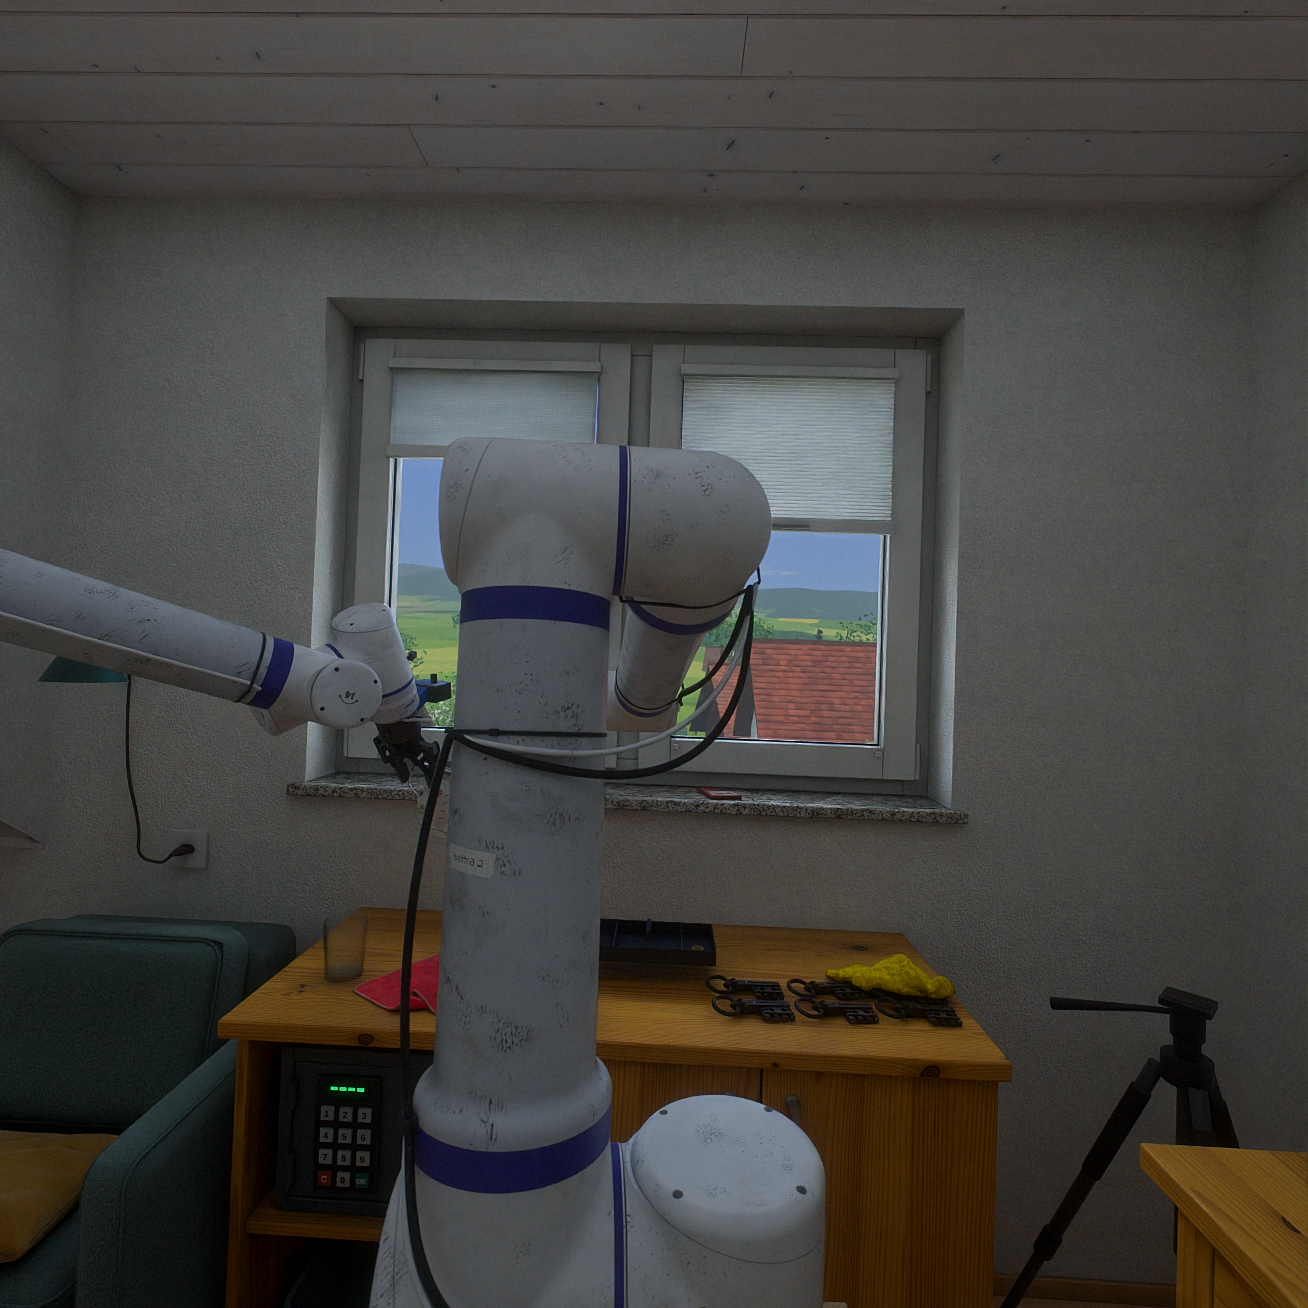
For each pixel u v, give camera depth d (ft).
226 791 5.082
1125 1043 4.835
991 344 4.954
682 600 2.124
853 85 3.964
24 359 4.825
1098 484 4.911
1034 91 3.961
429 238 5.106
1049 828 4.879
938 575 5.289
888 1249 3.394
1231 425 4.887
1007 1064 3.313
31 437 4.898
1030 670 4.903
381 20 3.659
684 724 1.931
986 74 3.859
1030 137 4.304
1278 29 3.530
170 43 3.845
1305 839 4.344
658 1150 1.860
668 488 1.897
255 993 3.723
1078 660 4.893
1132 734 4.871
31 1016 4.070
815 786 5.377
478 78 4.007
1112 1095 4.831
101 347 5.175
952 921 4.890
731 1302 1.618
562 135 4.424
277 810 5.067
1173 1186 2.597
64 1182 3.439
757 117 4.222
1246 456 4.880
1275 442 4.663
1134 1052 4.832
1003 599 4.918
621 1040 3.393
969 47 3.695
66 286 5.134
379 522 5.461
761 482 5.325
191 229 5.169
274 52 3.880
